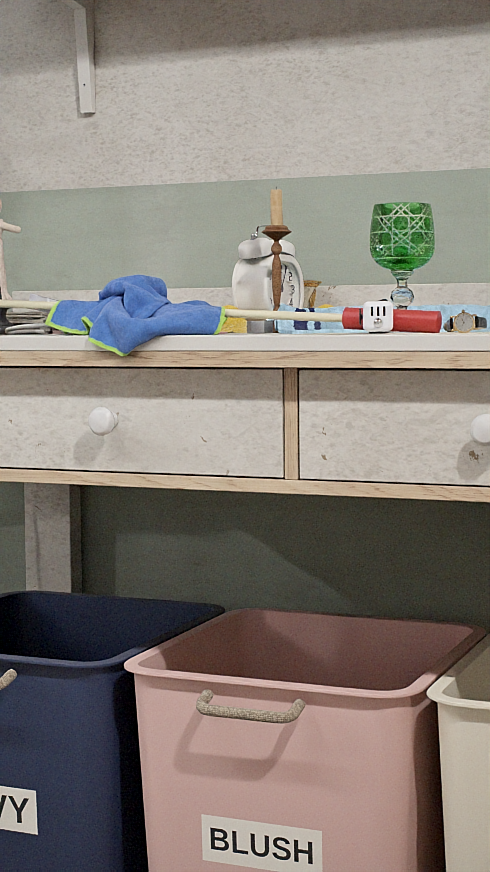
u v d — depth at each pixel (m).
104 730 1.834
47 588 2.381
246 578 2.294
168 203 2.298
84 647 2.261
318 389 1.586
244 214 2.248
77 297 2.343
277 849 1.734
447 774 1.647
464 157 2.105
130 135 2.315
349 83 2.165
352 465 1.577
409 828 1.710
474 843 1.635
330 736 1.689
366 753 1.674
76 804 1.842
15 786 1.875
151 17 2.285
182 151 2.281
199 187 2.275
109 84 2.323
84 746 1.829
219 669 2.054
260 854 1.744
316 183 2.197
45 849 1.868
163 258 2.309
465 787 1.631
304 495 2.244
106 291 1.710
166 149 2.292
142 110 2.303
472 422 1.493
